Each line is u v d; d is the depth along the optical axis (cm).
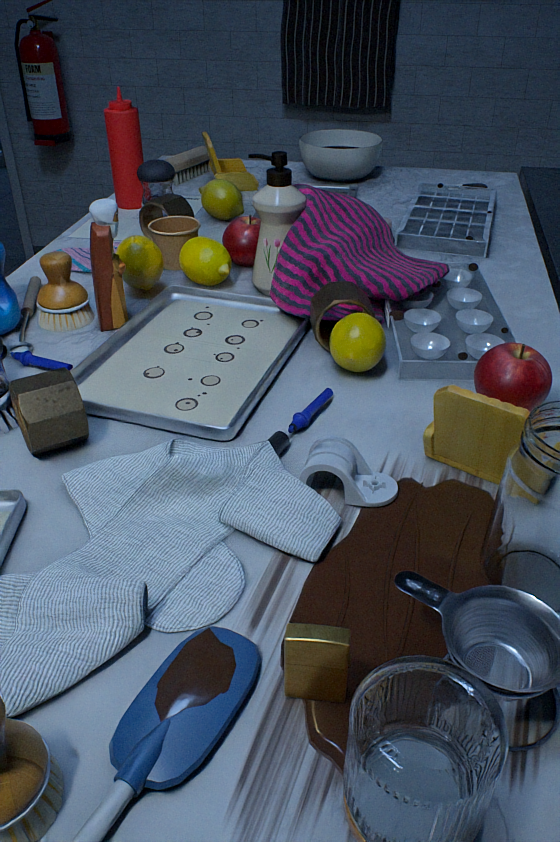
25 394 60.6
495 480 60.4
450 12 245.9
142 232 112.2
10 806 34.8
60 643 45.1
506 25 244.9
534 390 65.7
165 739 40.0
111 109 113.6
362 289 83.7
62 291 83.0
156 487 56.9
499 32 246.5
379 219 92.7
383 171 141.2
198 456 63.0
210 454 63.2
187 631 48.0
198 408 69.8
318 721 42.2
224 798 38.6
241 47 265.0
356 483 60.0
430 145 271.9
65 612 46.4
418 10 247.4
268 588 51.0
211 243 91.9
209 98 277.5
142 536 54.3
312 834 37.1
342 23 244.9
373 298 87.9
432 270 88.5
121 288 82.7
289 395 72.5
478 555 53.6
